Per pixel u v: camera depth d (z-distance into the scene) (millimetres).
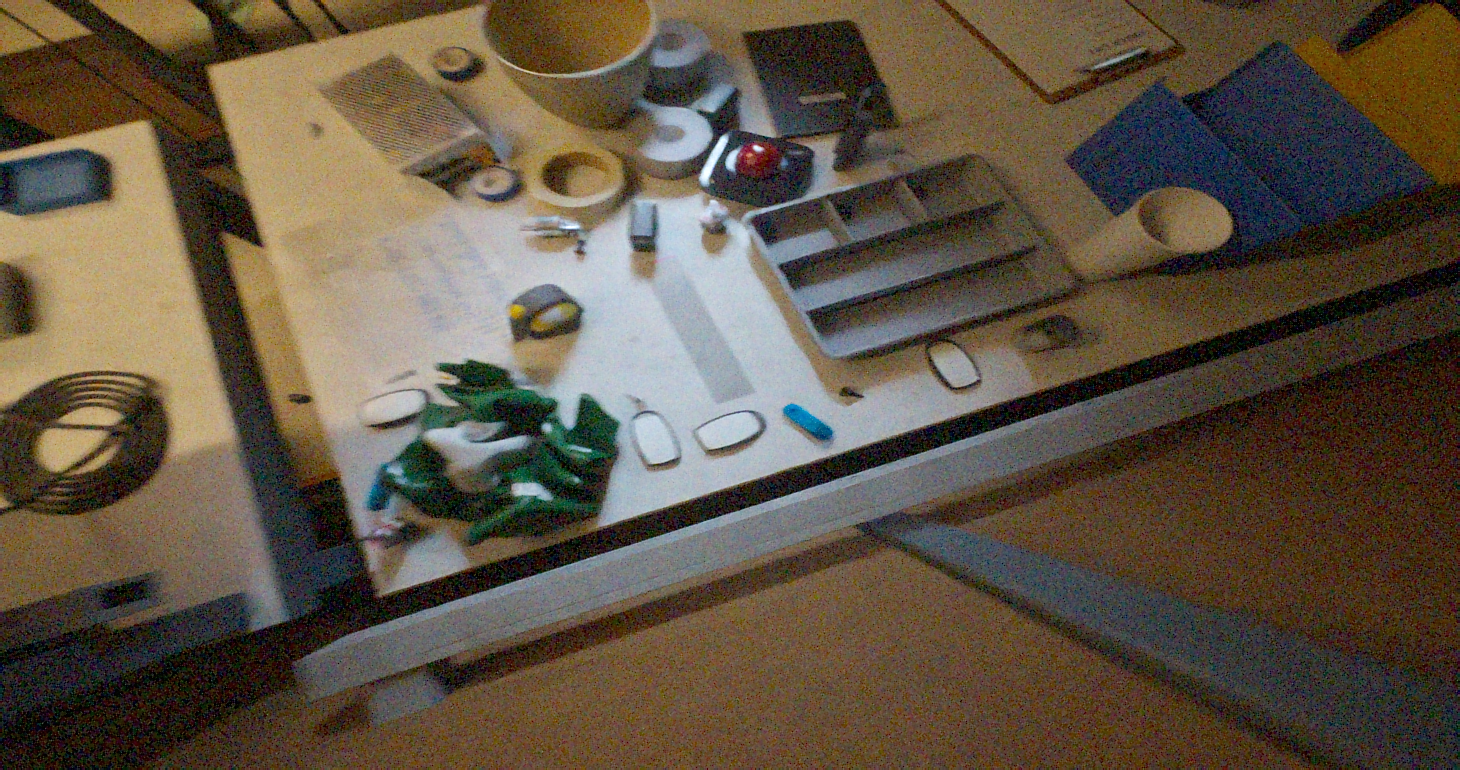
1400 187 438
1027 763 125
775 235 539
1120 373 954
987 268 530
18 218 501
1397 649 126
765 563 382
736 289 526
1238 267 534
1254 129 503
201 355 465
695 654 253
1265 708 113
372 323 515
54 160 510
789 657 219
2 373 460
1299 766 104
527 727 229
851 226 542
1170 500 265
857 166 565
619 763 179
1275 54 463
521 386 499
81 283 483
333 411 492
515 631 298
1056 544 253
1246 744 113
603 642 314
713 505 831
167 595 413
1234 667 126
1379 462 235
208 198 589
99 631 344
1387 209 548
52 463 440
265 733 338
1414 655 123
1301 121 471
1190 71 600
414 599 793
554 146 542
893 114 583
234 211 621
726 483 476
